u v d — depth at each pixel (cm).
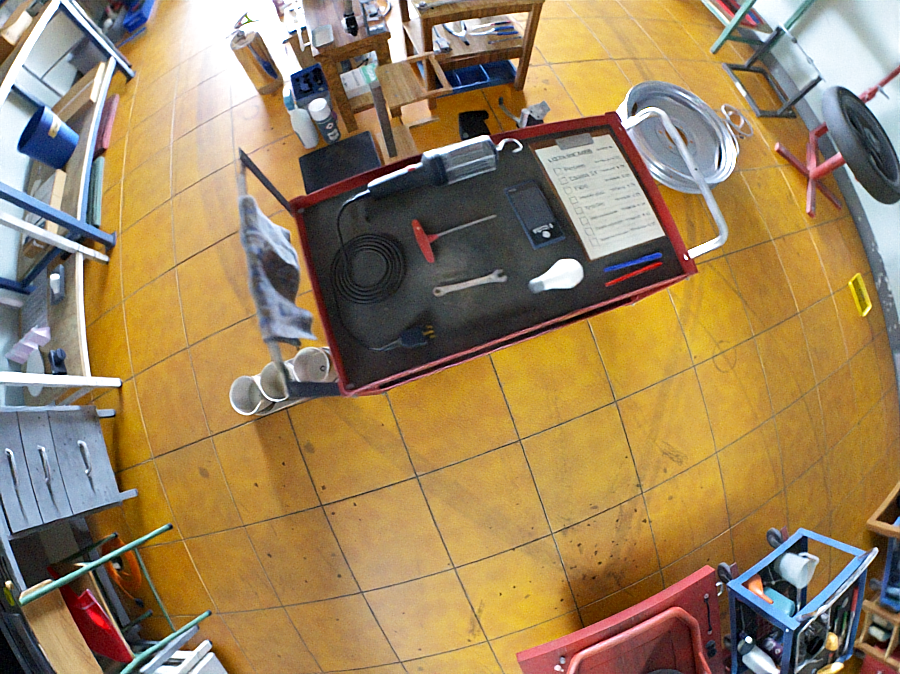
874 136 87.2
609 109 128.1
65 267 95.3
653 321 122.6
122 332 116.4
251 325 118.5
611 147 77.5
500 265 75.2
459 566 115.9
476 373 119.7
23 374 63.1
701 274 124.5
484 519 116.9
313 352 114.7
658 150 122.9
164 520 112.3
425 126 124.9
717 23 137.7
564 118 126.9
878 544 120.2
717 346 122.9
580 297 75.3
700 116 124.8
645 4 135.6
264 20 128.1
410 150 122.2
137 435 114.1
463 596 114.9
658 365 121.7
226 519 113.7
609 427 119.9
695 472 119.8
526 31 95.4
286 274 58.7
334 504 115.7
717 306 123.9
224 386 116.9
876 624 104.6
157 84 124.5
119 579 107.9
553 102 127.3
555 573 116.2
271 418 116.8
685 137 128.7
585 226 75.8
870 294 128.8
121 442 113.5
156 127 122.7
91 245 118.0
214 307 118.4
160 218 119.9
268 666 109.6
